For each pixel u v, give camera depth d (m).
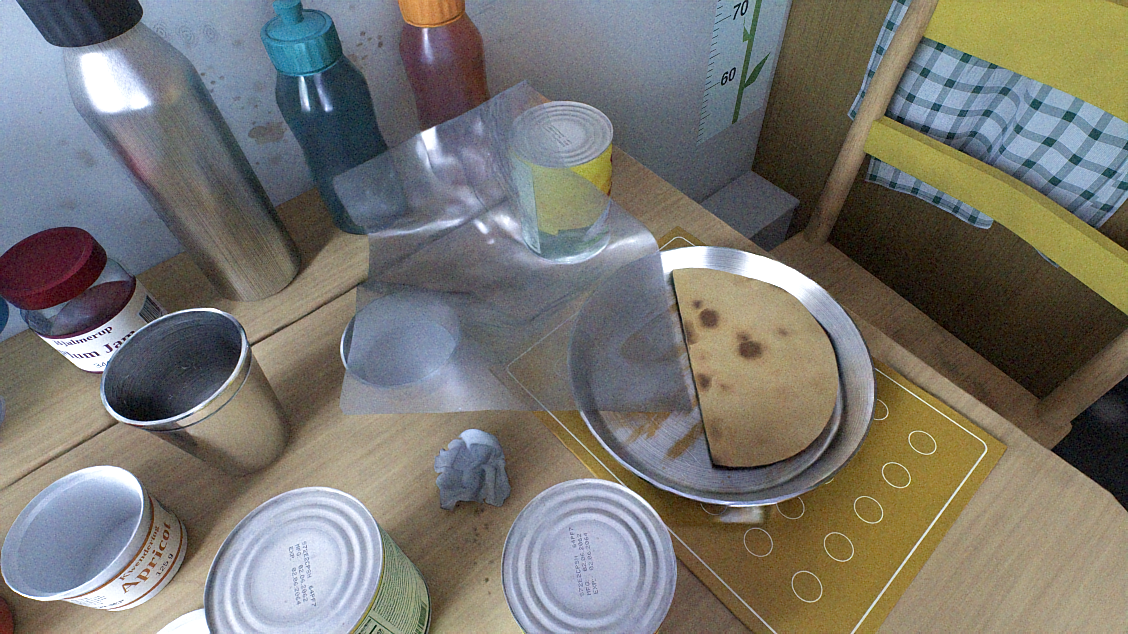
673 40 0.792
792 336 0.440
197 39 0.448
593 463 0.399
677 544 0.367
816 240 0.900
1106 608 0.342
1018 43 0.618
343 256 0.523
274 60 0.420
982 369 0.772
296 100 0.434
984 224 0.806
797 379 0.423
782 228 1.142
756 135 1.093
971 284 0.926
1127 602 0.344
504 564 0.272
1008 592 0.349
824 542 0.365
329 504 0.290
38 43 0.392
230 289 0.481
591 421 0.396
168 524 0.362
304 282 0.507
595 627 0.256
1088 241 0.622
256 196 0.449
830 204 0.850
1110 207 0.700
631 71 0.775
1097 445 1.180
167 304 0.498
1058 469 0.391
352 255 0.523
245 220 0.444
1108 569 0.354
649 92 0.824
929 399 0.419
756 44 0.918
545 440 0.415
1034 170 0.717
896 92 0.792
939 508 0.375
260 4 0.461
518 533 0.279
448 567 0.367
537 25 0.638
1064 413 0.702
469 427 0.422
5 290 0.384
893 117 0.809
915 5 0.659
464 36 0.472
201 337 0.382
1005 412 0.735
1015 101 0.725
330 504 0.290
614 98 0.785
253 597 0.267
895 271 1.022
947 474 0.387
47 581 0.339
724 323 0.450
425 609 0.341
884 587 0.349
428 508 0.389
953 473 0.387
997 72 0.711
